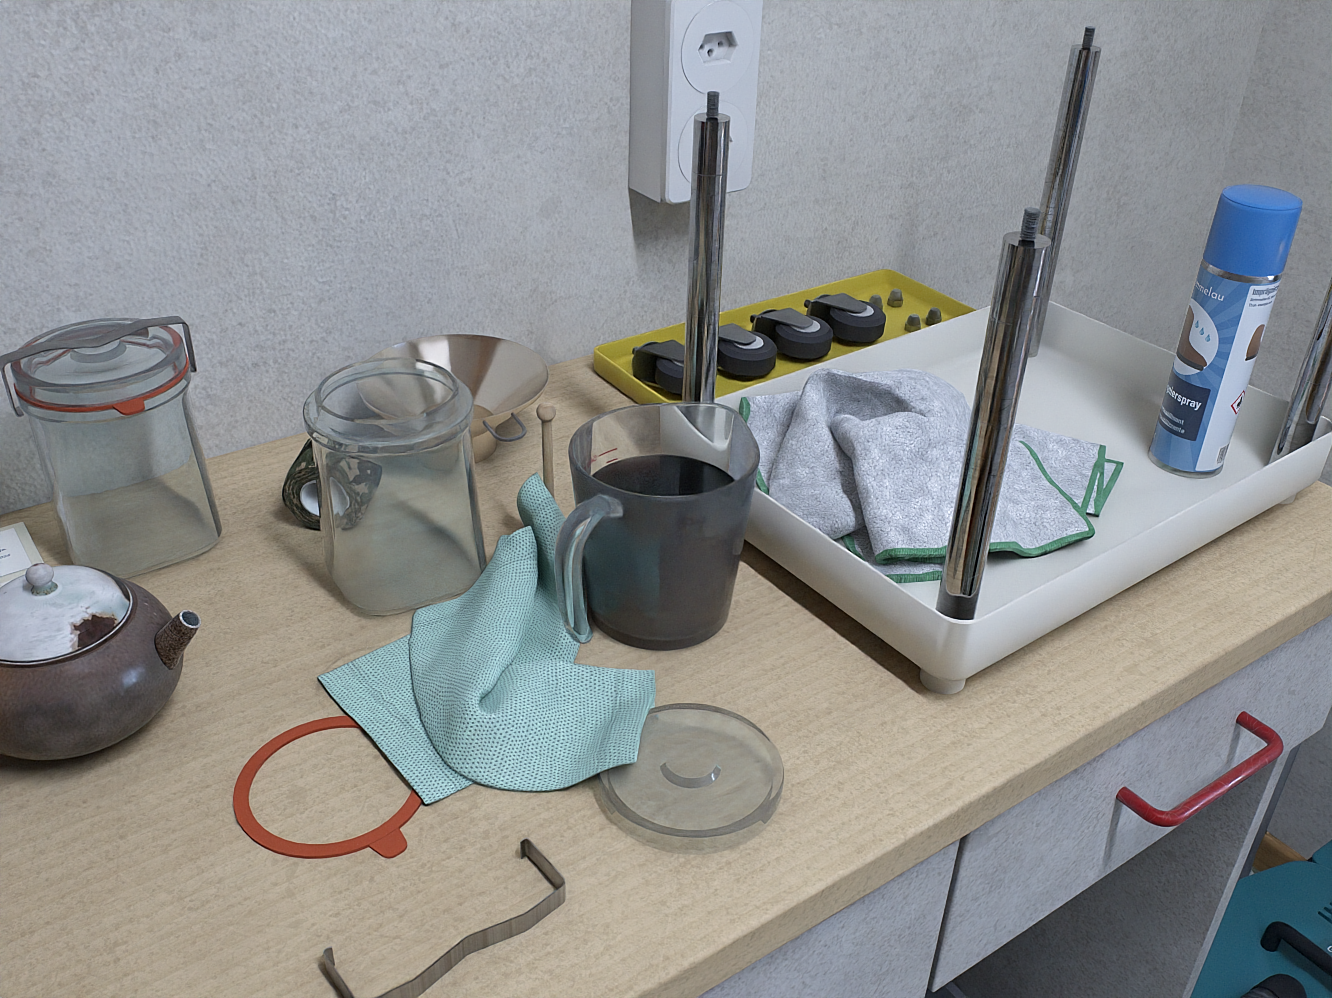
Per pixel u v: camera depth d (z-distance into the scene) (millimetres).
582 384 1024
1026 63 1227
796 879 597
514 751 649
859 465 789
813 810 635
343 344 935
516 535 769
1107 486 867
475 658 684
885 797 644
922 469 794
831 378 861
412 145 893
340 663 721
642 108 970
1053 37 1233
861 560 718
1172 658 746
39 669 607
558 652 714
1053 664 738
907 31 1118
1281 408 905
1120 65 1313
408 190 908
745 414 891
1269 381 1548
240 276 864
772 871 601
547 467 784
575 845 611
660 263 1076
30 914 568
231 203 837
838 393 875
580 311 1049
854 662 735
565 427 962
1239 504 819
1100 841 807
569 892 587
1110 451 917
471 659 684
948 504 788
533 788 640
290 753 659
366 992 539
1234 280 811
